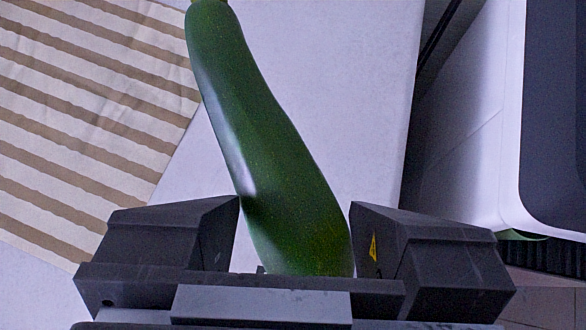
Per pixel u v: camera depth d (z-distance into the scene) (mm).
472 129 464
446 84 610
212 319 83
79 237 377
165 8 452
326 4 451
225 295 87
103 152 402
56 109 417
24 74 430
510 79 387
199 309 84
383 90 418
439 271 100
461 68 550
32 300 361
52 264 371
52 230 379
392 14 445
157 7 453
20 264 371
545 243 590
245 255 370
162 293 91
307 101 415
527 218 331
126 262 97
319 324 84
